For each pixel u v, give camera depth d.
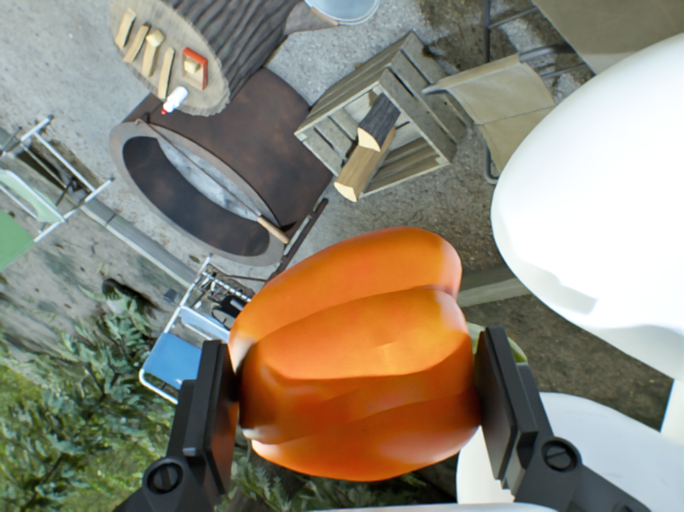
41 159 3.957
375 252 0.186
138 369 6.868
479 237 2.327
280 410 0.166
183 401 0.172
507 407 0.160
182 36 1.450
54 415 5.715
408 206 2.389
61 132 3.469
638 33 0.424
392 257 0.184
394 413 0.170
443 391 0.173
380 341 0.164
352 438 0.171
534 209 0.237
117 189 3.770
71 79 2.891
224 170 1.960
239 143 1.978
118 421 5.866
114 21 1.535
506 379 0.165
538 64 1.579
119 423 5.873
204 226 2.607
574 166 0.226
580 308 0.241
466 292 2.493
